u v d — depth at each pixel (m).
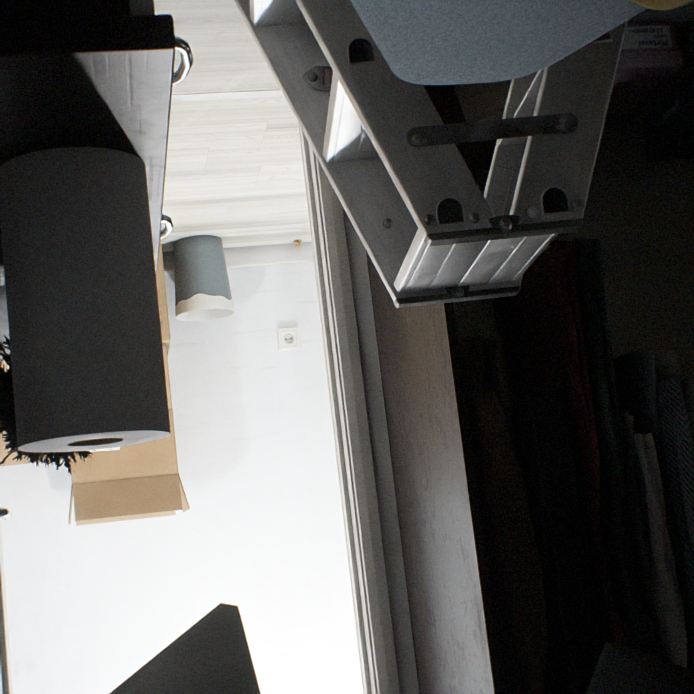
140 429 0.949
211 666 0.081
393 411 2.793
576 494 2.394
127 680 0.075
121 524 4.287
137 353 0.961
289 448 4.428
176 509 3.965
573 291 2.483
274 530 4.371
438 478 2.446
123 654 4.216
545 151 1.553
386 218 1.934
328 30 1.564
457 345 2.285
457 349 2.284
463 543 2.304
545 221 1.539
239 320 4.476
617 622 2.377
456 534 2.348
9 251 0.976
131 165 0.995
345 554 4.398
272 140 3.393
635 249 3.038
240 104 3.096
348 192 1.938
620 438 2.462
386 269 1.922
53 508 4.258
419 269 1.767
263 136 3.352
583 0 0.613
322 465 4.438
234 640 0.089
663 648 2.422
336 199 2.947
